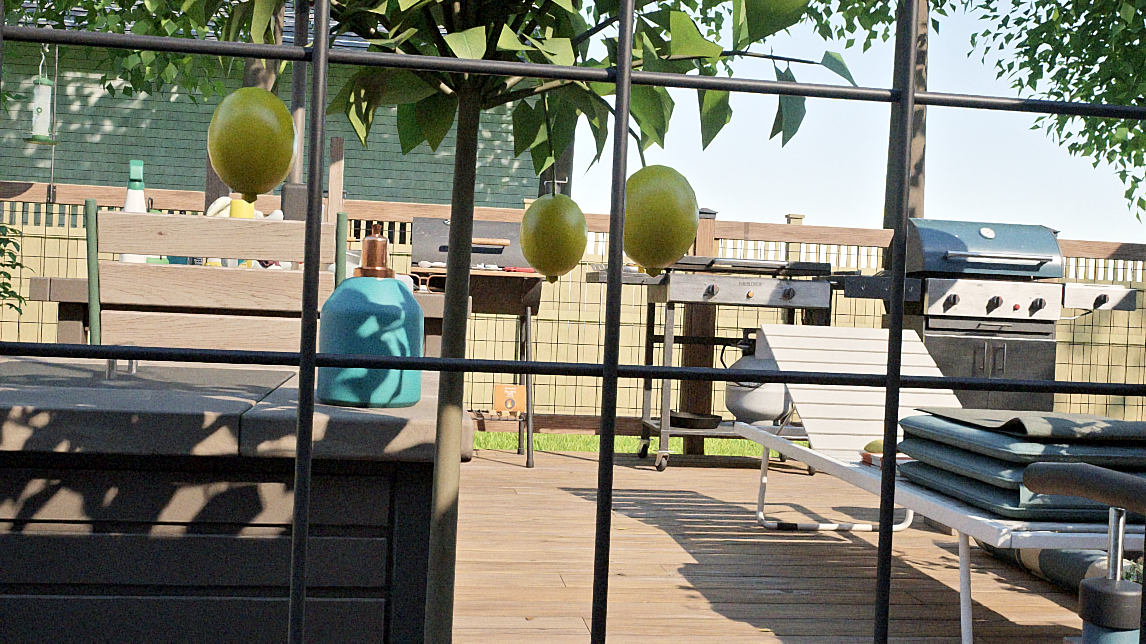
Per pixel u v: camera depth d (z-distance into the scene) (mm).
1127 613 935
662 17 867
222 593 1127
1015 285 5501
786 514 4392
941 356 5480
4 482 1094
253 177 718
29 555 1098
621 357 10613
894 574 3472
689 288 5269
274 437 1093
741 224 6023
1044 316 5523
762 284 5313
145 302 2023
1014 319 5603
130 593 1116
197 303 2034
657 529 3994
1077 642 2068
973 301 5475
